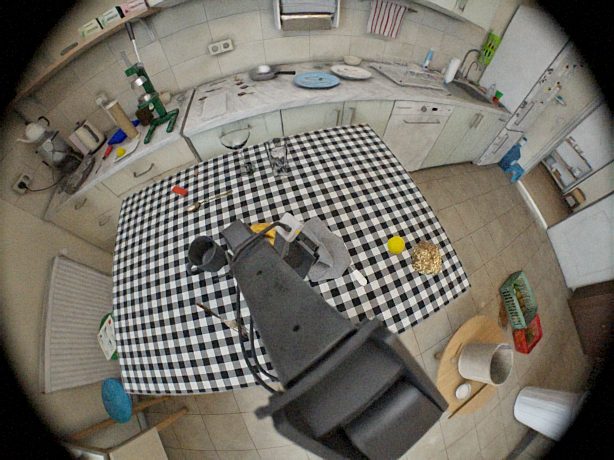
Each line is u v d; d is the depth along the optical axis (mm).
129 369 366
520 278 1192
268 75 800
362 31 814
